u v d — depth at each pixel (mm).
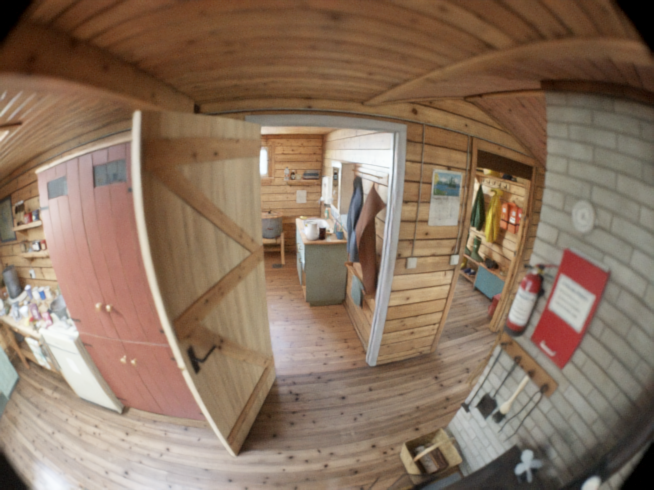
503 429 824
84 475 443
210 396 1023
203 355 995
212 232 1042
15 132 292
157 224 705
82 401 1113
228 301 1222
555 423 504
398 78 851
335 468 1206
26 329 778
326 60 717
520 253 2134
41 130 512
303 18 410
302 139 4186
